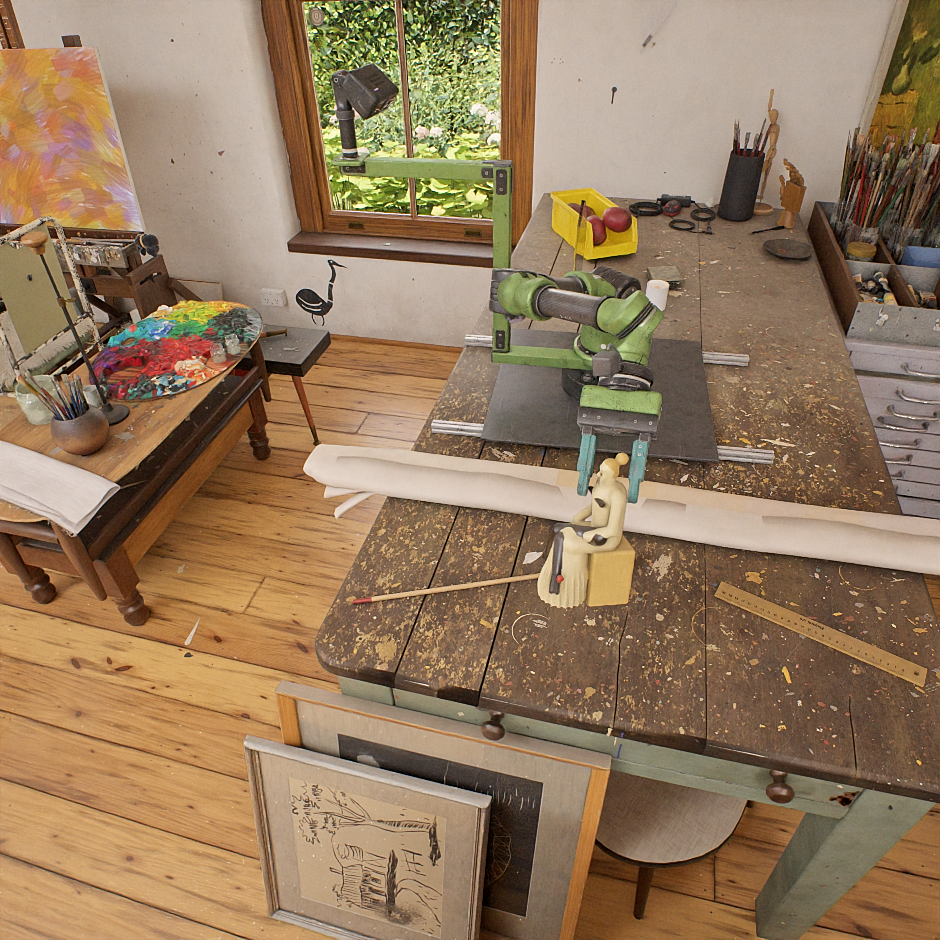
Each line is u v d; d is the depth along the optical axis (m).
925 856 1.425
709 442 1.297
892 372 1.724
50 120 2.339
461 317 3.023
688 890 1.396
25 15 2.631
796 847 1.156
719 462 1.293
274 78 2.681
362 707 1.077
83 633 1.949
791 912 1.212
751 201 2.221
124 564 1.830
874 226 1.903
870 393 1.737
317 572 2.112
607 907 1.377
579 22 2.195
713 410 1.425
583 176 2.507
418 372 3.004
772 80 2.160
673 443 1.297
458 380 1.540
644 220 2.291
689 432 1.323
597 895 1.395
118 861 1.465
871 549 1.063
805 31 2.054
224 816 1.539
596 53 2.240
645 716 0.893
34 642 1.927
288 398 2.873
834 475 1.255
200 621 1.975
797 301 1.805
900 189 1.802
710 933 1.333
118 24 2.568
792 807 0.981
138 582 1.898
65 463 1.654
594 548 0.805
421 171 1.200
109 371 1.997
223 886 1.424
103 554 1.738
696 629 0.998
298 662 1.859
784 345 1.627
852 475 1.254
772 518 1.121
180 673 1.839
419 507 1.218
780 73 2.142
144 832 1.514
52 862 1.464
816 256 2.118
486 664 0.965
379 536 1.164
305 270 3.070
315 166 2.901
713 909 1.366
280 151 2.835
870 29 2.007
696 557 1.108
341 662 0.971
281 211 2.920
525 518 1.189
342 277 3.044
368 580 1.089
